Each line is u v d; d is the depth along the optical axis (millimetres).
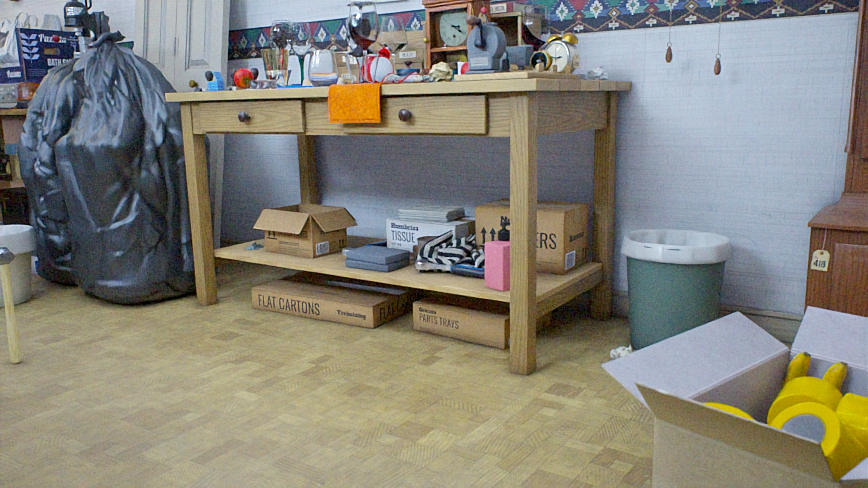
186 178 2647
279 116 2185
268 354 2058
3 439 1563
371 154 2826
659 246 1884
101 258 2570
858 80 1685
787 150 1988
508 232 1959
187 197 2654
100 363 2016
